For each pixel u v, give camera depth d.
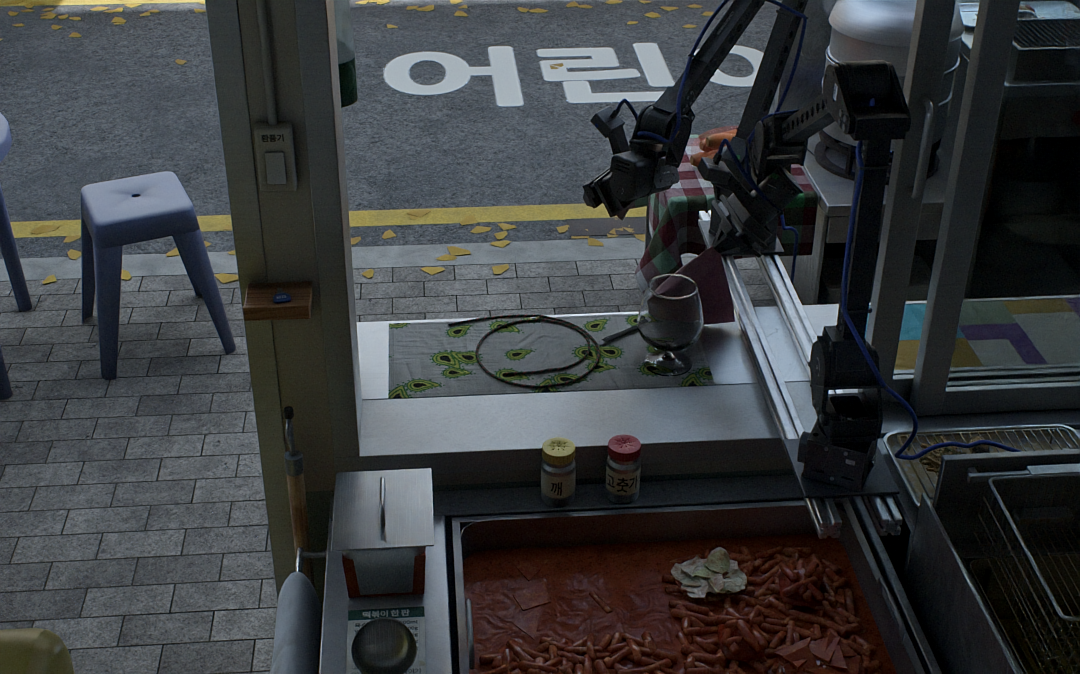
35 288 4.425
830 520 1.962
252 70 1.795
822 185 3.891
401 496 1.991
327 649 1.874
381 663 1.842
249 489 3.555
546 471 2.107
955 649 1.855
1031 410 2.238
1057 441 2.131
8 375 3.997
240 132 1.836
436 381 2.302
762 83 2.528
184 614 3.163
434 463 2.144
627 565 2.108
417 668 1.844
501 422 2.204
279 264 1.945
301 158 1.865
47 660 1.232
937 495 1.942
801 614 2.007
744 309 2.459
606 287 4.455
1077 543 1.993
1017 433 2.178
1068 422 2.214
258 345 2.008
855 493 1.997
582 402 2.254
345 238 1.969
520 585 2.068
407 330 2.439
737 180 2.293
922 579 1.971
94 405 3.871
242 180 1.872
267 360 2.022
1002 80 1.931
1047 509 1.963
